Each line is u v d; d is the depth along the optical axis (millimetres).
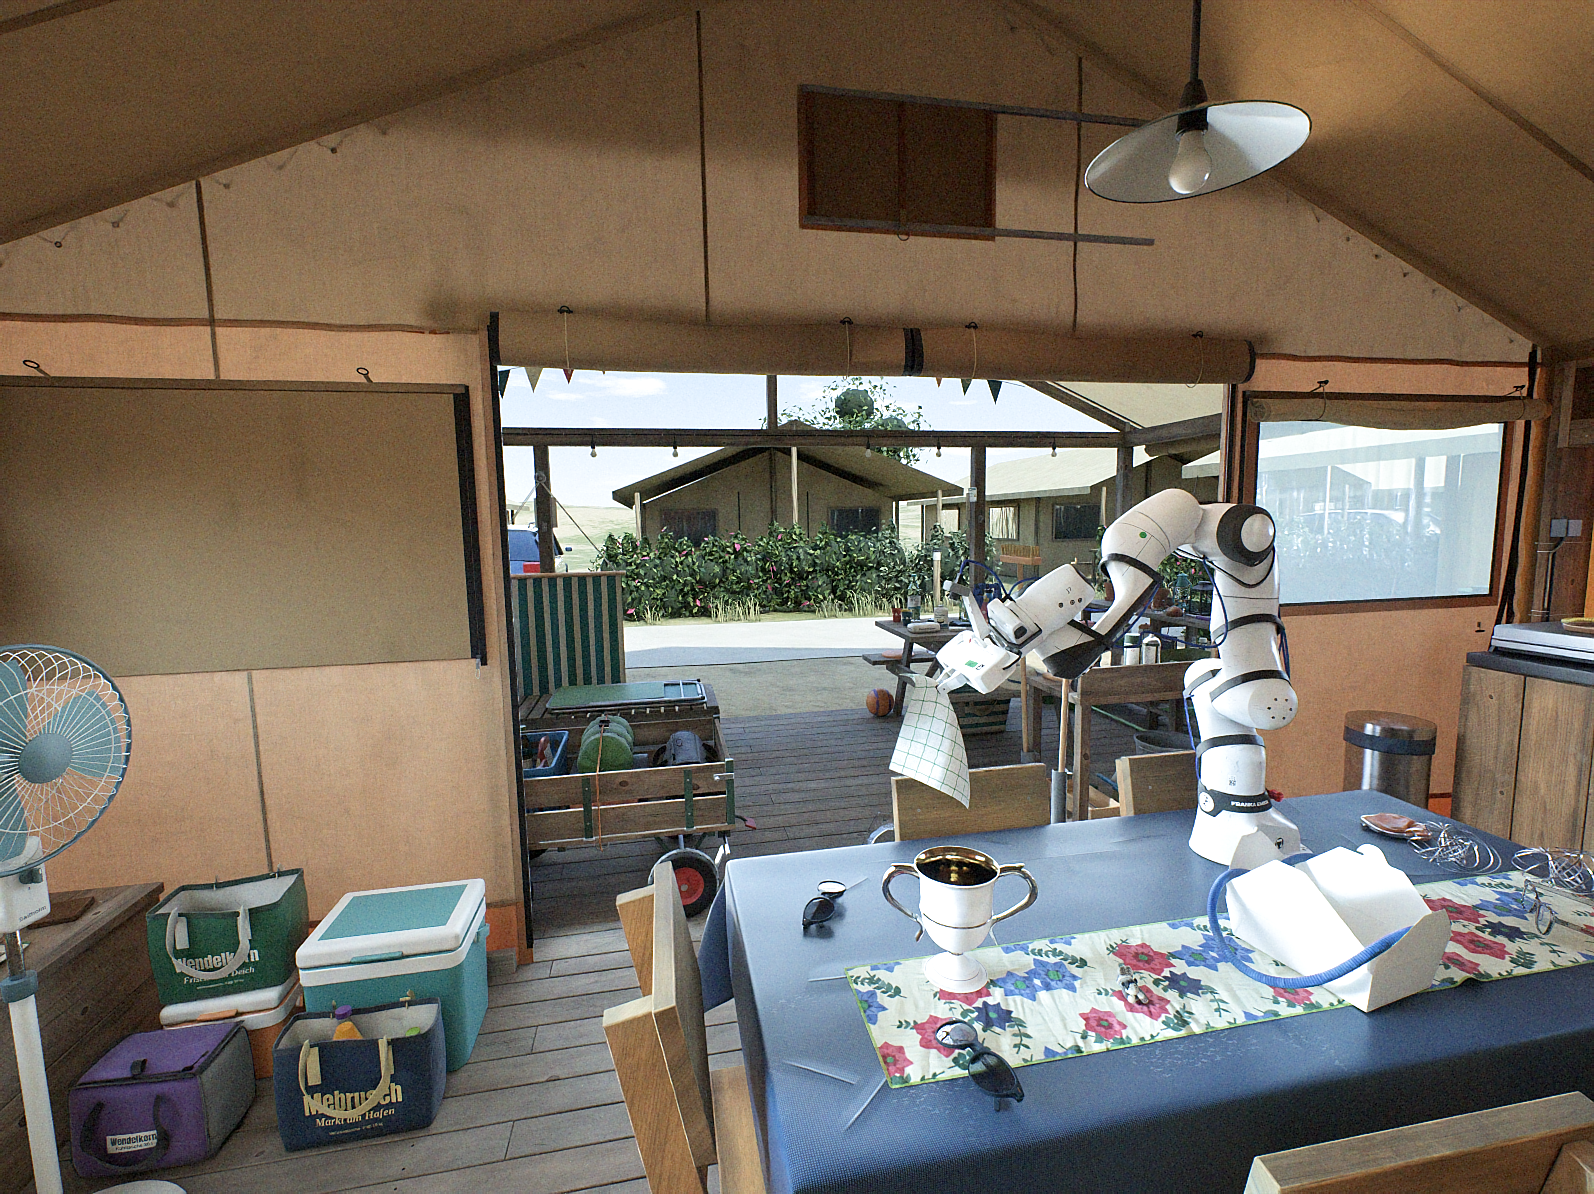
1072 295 2470
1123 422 5566
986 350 2313
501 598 2212
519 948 2336
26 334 1905
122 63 1513
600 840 2503
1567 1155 670
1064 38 2349
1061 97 2392
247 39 1582
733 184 2223
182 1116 1582
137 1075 1577
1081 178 2438
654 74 2140
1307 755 2884
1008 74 2353
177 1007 1807
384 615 2131
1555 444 2636
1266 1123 830
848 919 1213
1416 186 2371
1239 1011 971
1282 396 2664
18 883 1274
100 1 1364
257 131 1859
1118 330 2526
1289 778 2898
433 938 1832
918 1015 973
